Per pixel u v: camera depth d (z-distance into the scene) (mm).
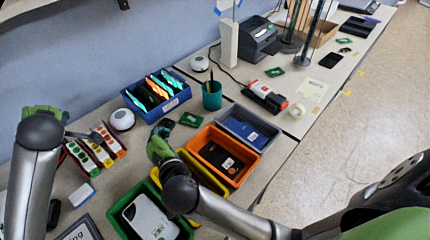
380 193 198
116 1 667
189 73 928
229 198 546
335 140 1732
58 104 694
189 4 894
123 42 758
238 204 535
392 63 2480
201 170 562
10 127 617
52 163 351
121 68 806
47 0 342
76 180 590
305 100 791
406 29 3100
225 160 611
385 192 194
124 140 684
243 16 1239
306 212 1350
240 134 673
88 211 530
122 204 512
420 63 2474
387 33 3011
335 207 1365
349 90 2158
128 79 857
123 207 522
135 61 838
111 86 813
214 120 674
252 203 536
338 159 1609
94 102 793
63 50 624
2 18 305
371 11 1318
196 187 373
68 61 650
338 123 1857
